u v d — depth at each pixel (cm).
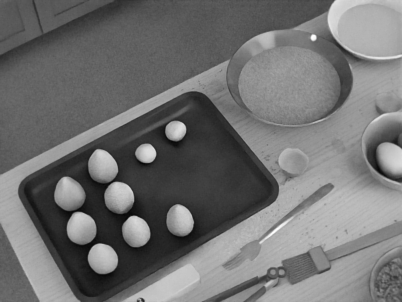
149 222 105.5
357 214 104.3
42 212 107.4
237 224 104.6
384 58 115.0
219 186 108.2
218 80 119.7
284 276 97.9
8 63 228.5
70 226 101.0
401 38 120.0
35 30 217.4
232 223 102.4
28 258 103.4
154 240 103.8
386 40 119.9
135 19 235.5
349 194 106.2
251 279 97.0
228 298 98.3
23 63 228.0
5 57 230.0
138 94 217.8
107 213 106.7
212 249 102.6
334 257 99.8
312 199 105.4
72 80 222.6
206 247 102.9
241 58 117.3
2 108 218.2
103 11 238.6
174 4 238.3
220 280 99.9
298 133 112.9
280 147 111.6
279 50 119.1
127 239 101.4
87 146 111.4
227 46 226.4
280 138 112.5
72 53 228.9
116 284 100.2
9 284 185.0
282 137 112.6
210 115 114.4
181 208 100.4
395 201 105.0
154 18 235.2
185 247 100.8
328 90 113.7
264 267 100.6
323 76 115.5
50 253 101.4
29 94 220.6
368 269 99.3
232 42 227.2
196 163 110.7
